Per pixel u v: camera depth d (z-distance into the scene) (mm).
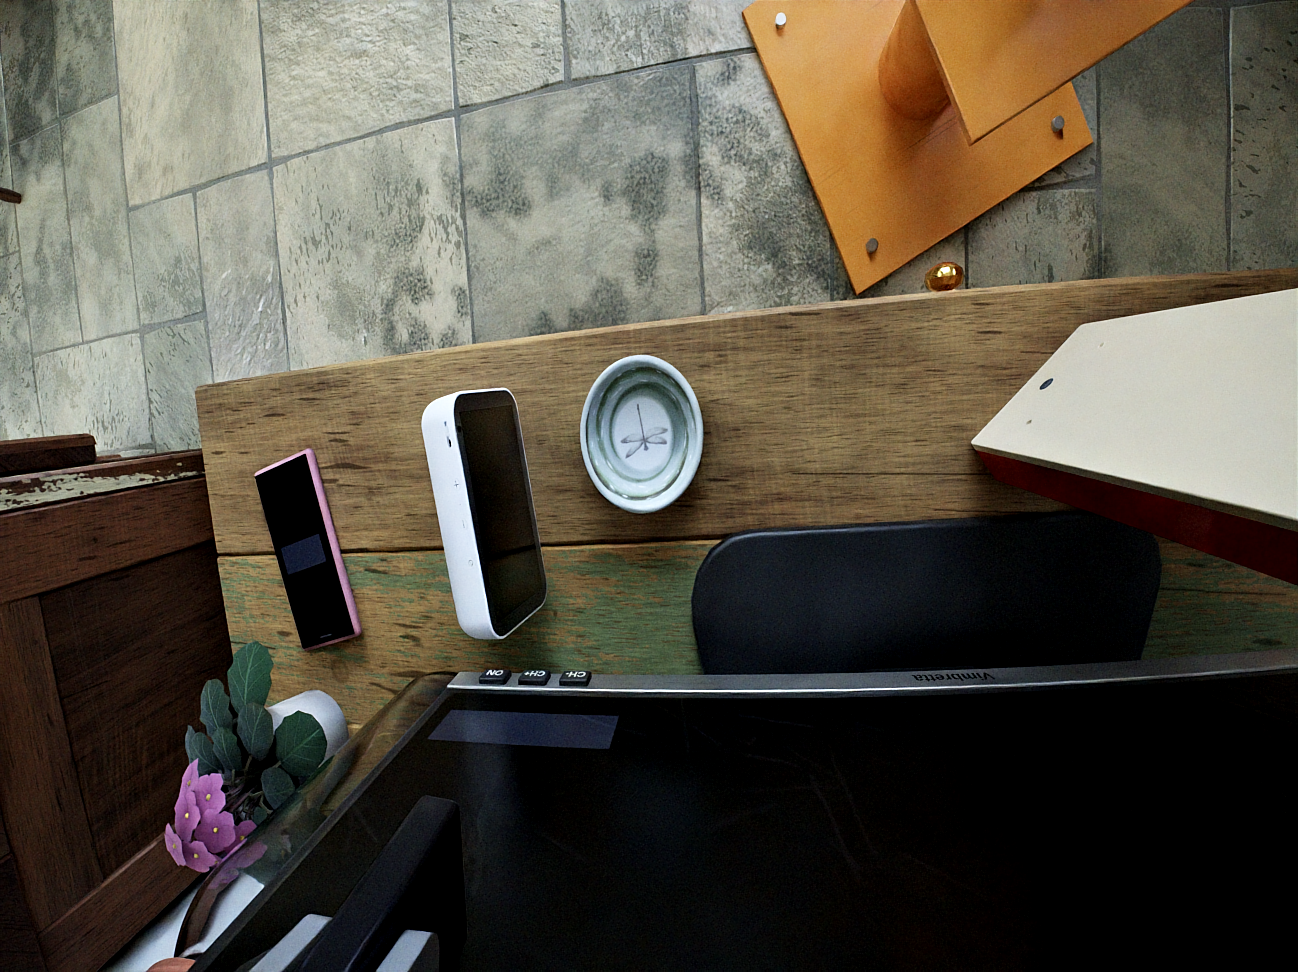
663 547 400
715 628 384
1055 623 340
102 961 394
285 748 386
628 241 902
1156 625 342
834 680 320
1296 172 696
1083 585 334
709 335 375
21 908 335
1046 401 302
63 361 1179
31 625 368
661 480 383
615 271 912
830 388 364
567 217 916
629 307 916
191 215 1056
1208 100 710
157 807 461
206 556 533
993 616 347
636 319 916
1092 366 283
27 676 362
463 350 410
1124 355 263
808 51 802
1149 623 329
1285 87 684
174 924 463
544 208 921
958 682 301
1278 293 192
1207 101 710
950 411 352
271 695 490
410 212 966
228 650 553
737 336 371
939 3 465
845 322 357
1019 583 342
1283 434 152
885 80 766
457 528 346
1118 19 437
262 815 384
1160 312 259
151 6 1016
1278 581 322
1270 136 698
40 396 1210
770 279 868
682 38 844
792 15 799
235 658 402
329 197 992
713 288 887
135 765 445
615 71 870
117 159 1077
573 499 408
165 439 1141
